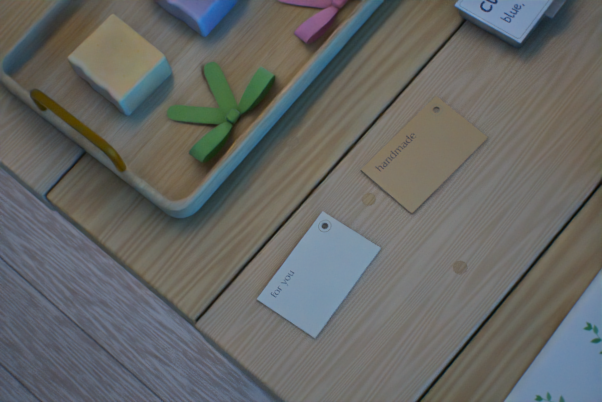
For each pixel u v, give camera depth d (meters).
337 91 1.121
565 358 1.004
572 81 1.092
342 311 1.045
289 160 1.103
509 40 1.104
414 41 1.128
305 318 1.046
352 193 1.083
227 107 1.121
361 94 1.116
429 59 1.122
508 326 1.021
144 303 1.880
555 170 1.064
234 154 1.087
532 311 1.023
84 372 1.853
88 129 1.076
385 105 1.110
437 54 1.120
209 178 1.080
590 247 1.036
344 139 1.103
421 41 1.127
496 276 1.038
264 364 1.038
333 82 1.125
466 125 1.088
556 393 0.995
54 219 1.951
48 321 1.891
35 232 1.948
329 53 1.116
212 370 1.827
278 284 1.060
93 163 1.129
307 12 1.147
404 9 1.141
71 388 1.847
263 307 1.057
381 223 1.069
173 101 1.133
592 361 1.000
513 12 1.104
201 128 1.119
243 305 1.060
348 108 1.113
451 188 1.071
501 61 1.108
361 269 1.054
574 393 0.993
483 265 1.043
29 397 1.851
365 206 1.077
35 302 1.905
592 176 1.057
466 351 1.019
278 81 1.125
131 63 1.121
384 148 1.092
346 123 1.108
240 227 1.086
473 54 1.115
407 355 1.024
